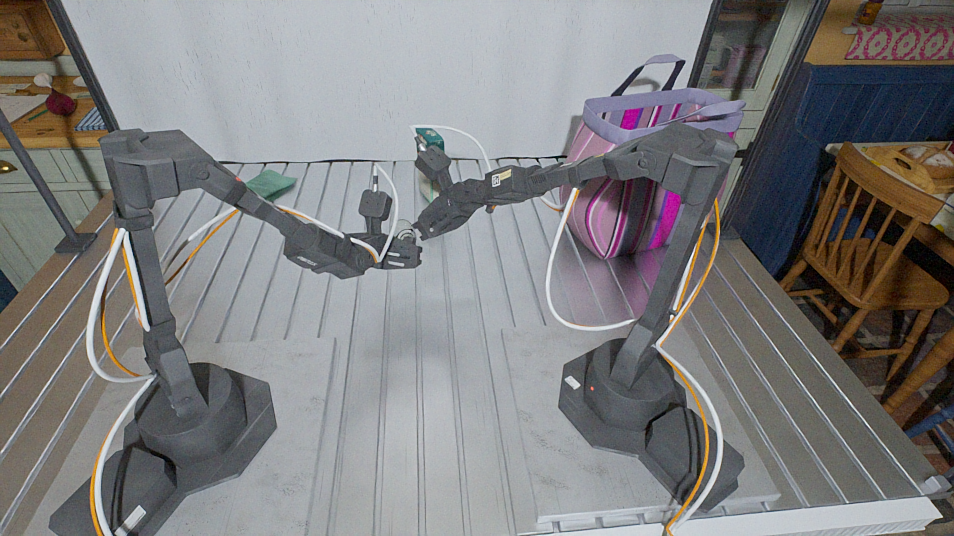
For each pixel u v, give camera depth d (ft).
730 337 3.140
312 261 2.422
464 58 4.245
